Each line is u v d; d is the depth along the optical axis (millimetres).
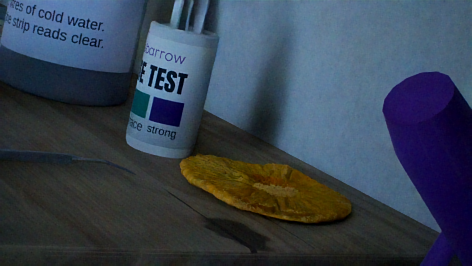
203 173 462
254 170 493
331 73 565
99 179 432
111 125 543
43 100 564
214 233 395
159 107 494
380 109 530
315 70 576
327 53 569
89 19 558
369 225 464
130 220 386
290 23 599
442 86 244
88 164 452
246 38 634
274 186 462
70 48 560
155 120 496
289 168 502
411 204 506
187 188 452
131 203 408
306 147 577
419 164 247
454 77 489
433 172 246
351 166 545
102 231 365
